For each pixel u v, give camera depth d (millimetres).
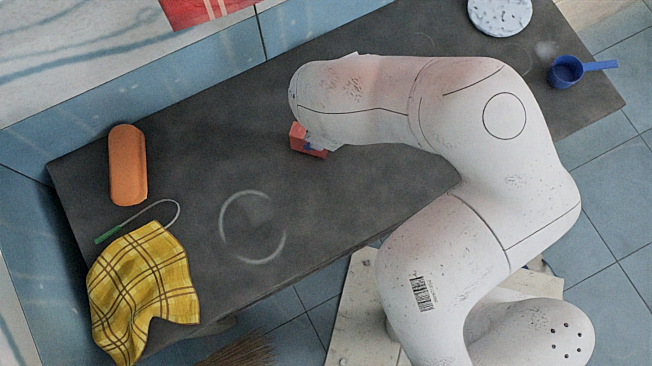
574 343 499
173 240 833
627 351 1516
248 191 856
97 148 875
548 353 496
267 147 876
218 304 811
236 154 872
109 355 853
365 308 1535
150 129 884
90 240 836
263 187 858
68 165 868
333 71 475
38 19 588
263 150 874
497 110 356
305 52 920
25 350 635
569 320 507
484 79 358
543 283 791
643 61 1749
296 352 1516
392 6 943
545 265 1564
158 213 847
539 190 374
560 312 514
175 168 866
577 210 394
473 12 925
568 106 894
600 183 1643
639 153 1668
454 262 369
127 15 650
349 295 1545
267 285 818
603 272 1573
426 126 387
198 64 825
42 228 842
